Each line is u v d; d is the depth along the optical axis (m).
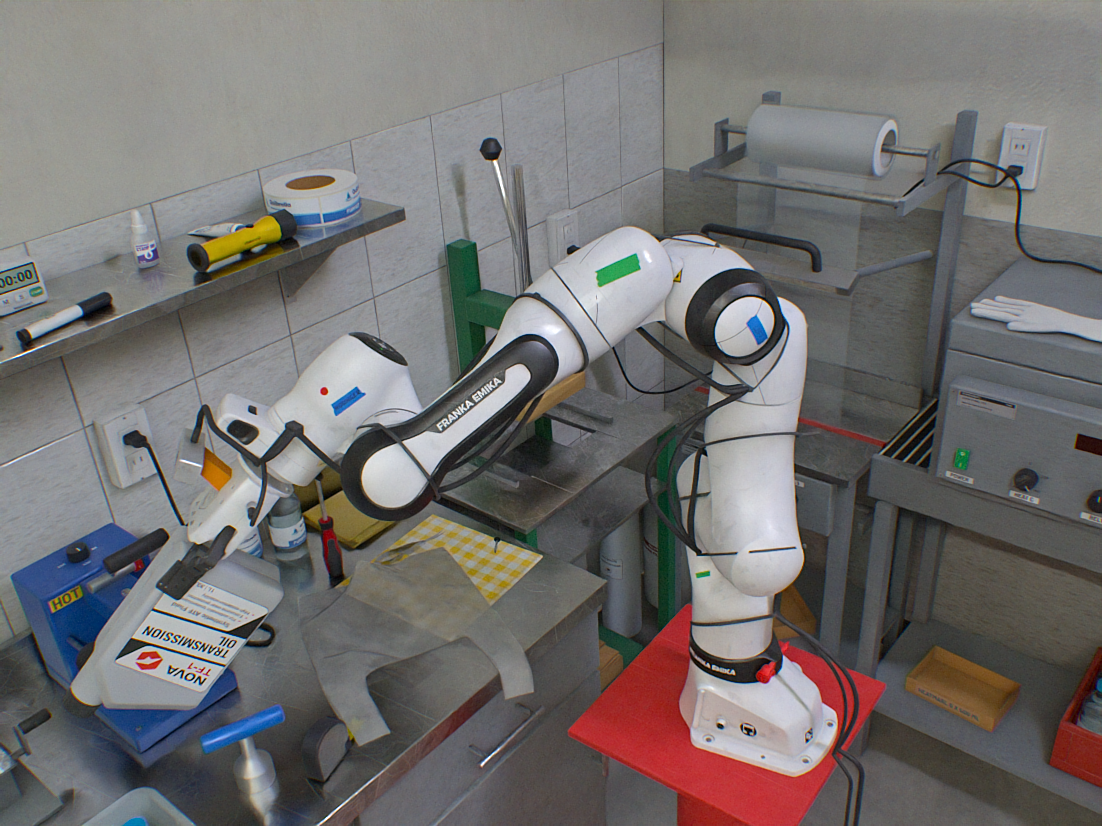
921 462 2.099
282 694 1.564
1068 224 2.045
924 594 2.552
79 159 1.477
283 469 1.120
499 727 1.656
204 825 1.361
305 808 1.375
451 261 2.050
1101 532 1.837
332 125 1.797
